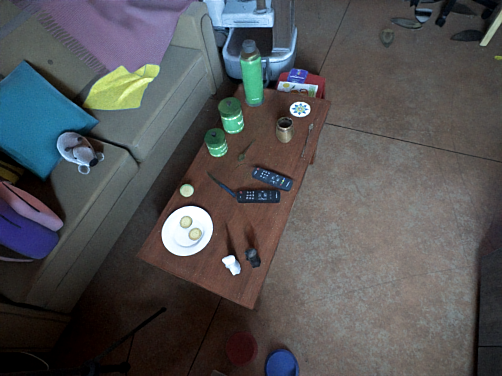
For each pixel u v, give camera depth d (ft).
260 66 3.806
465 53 6.269
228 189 3.641
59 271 3.575
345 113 5.839
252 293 2.980
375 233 4.513
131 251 4.899
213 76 5.709
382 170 5.065
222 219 3.458
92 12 4.550
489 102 5.514
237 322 4.119
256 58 3.679
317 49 6.987
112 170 3.957
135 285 4.587
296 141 3.909
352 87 6.186
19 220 2.925
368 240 4.472
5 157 4.101
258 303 3.928
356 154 5.305
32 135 3.775
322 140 5.568
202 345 4.023
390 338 3.773
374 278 4.178
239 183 3.686
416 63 6.309
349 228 4.611
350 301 4.065
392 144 5.314
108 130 4.358
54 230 3.421
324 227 4.675
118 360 4.060
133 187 4.621
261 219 3.393
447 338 3.691
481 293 3.698
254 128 4.124
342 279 4.230
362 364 3.669
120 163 4.037
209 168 3.867
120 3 4.937
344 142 5.477
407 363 3.613
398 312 3.914
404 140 5.325
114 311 4.419
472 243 4.244
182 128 5.447
